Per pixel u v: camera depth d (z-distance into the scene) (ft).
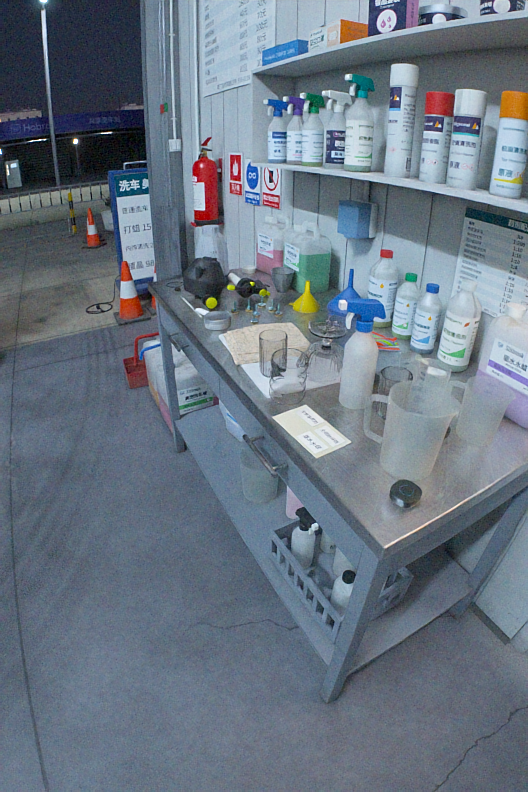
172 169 9.294
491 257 3.180
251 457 5.709
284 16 4.551
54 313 12.010
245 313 4.443
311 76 4.360
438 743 3.029
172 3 7.272
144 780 2.767
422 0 2.856
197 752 3.031
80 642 3.905
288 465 2.910
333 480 2.343
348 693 3.543
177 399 6.243
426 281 3.938
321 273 4.908
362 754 3.010
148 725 3.218
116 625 4.132
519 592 3.594
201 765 2.929
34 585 4.458
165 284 5.307
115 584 4.596
